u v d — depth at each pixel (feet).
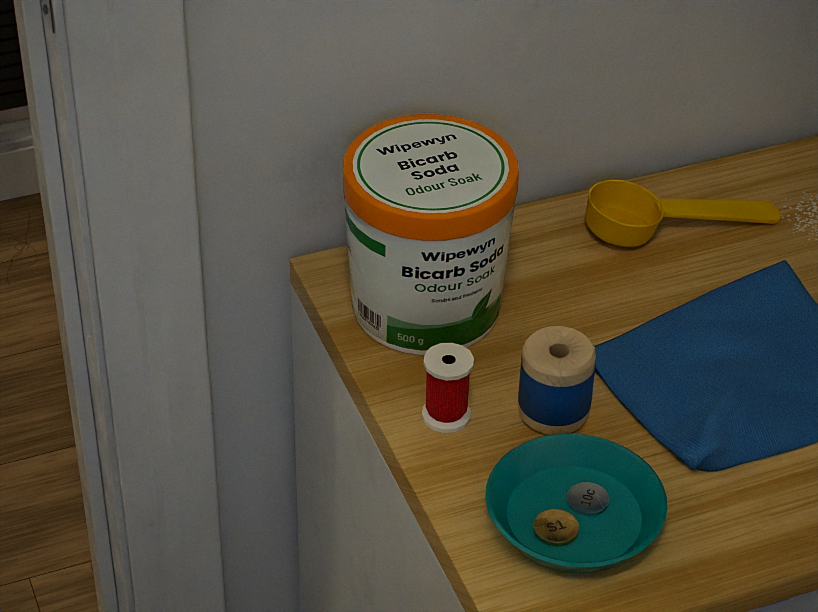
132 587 4.469
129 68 3.488
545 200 4.124
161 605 4.498
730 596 3.290
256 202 3.878
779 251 4.005
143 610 4.498
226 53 3.616
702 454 3.489
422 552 3.501
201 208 3.834
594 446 3.484
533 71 3.935
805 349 3.758
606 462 3.479
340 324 3.802
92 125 3.559
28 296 7.843
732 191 4.161
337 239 4.027
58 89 3.588
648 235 3.970
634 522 3.392
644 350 3.743
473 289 3.637
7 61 7.578
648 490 3.413
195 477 4.240
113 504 4.303
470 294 3.642
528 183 4.134
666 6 3.959
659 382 3.671
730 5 4.025
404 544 3.609
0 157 8.178
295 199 3.912
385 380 3.680
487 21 3.806
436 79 3.851
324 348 3.848
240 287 4.010
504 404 3.635
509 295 3.880
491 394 3.656
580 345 3.517
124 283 3.827
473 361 3.509
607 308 3.855
